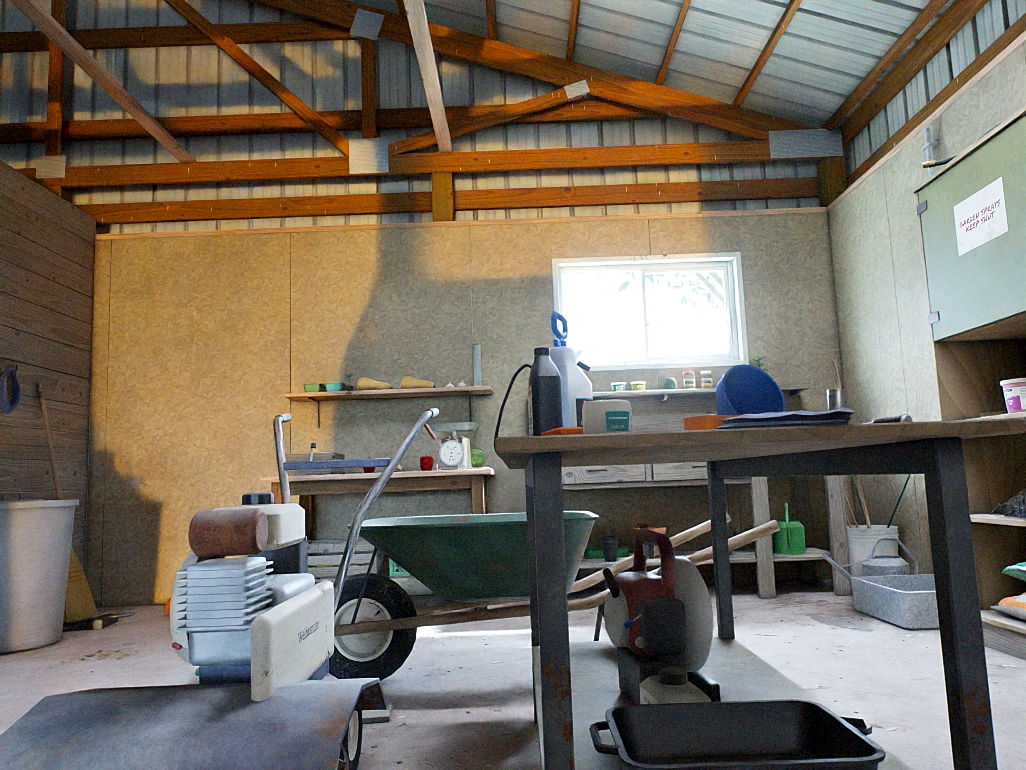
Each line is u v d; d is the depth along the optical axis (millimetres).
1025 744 1893
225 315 5062
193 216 5312
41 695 2715
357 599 2719
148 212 5318
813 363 4998
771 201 5340
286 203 5320
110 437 4967
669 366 4997
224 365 5021
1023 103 3150
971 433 990
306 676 1459
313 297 5073
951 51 3973
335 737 1130
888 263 4324
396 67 5483
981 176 2809
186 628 1333
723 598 2230
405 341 5033
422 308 5059
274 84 5277
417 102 5446
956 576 1025
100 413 4987
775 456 1740
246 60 5300
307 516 4774
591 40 5138
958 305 2983
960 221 2948
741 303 5046
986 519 2858
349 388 4839
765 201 5359
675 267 5159
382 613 2735
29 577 3533
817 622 3505
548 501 1041
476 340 5031
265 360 5023
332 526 4888
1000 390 3142
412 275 5087
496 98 5446
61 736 1159
